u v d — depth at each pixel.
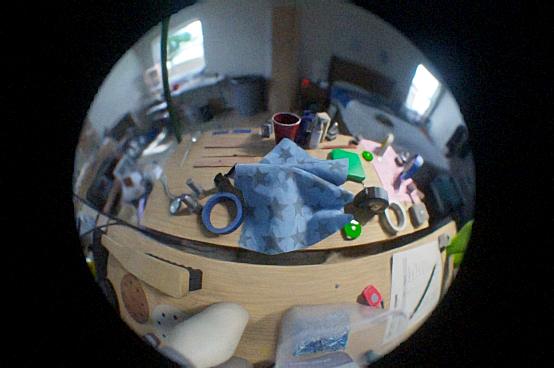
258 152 0.383
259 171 0.252
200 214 0.273
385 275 0.145
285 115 0.346
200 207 0.273
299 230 0.251
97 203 0.741
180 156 0.382
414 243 0.167
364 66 1.290
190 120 1.970
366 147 0.421
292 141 0.337
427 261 0.132
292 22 0.828
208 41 1.041
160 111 1.935
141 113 1.507
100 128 0.621
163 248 0.169
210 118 1.987
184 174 0.338
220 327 0.066
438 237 0.156
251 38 1.125
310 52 1.317
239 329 0.080
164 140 1.788
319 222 0.241
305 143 0.403
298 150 0.349
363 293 0.131
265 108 2.238
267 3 0.521
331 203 0.280
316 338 0.089
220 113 2.176
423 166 0.662
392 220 0.262
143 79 1.144
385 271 0.150
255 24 0.892
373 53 0.989
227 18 0.713
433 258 0.130
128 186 0.875
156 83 1.430
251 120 1.962
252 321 0.121
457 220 0.806
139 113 1.452
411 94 3.448
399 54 0.718
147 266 0.100
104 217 0.172
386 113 1.105
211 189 0.310
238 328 0.080
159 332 0.066
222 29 0.892
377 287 0.136
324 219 0.235
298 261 0.891
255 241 0.235
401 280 0.130
